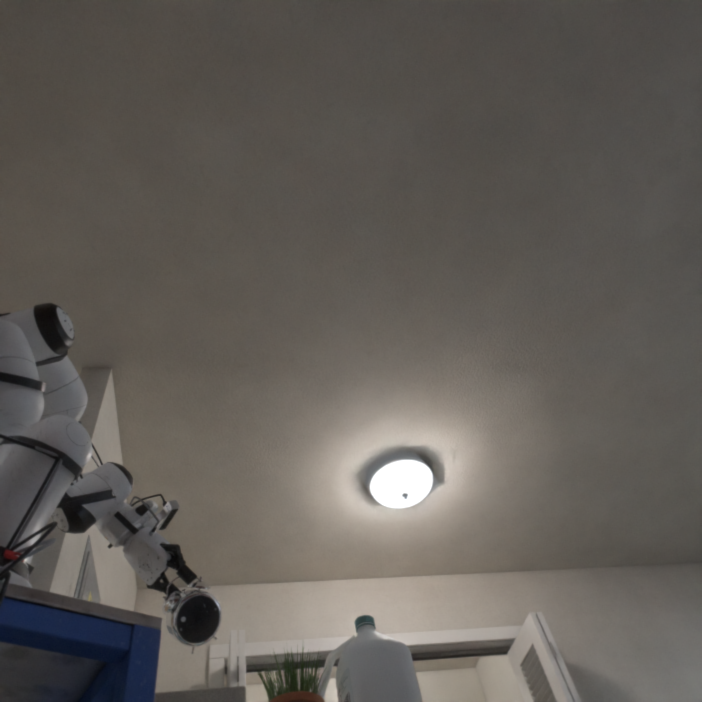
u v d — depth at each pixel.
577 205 2.351
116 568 2.663
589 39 2.016
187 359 2.509
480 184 2.250
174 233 2.200
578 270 2.518
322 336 2.534
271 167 2.113
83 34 1.817
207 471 2.875
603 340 2.746
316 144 2.089
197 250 2.248
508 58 2.015
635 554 3.733
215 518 3.062
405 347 2.622
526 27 1.969
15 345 1.095
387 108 2.054
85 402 1.353
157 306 2.355
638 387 2.940
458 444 2.995
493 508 3.306
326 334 2.531
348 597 3.398
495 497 3.257
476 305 2.549
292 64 1.939
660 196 2.377
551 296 2.574
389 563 3.458
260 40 1.889
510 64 2.027
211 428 2.732
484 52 1.995
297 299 2.419
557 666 2.871
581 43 2.020
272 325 2.472
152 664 0.699
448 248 2.381
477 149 2.174
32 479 0.933
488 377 2.779
